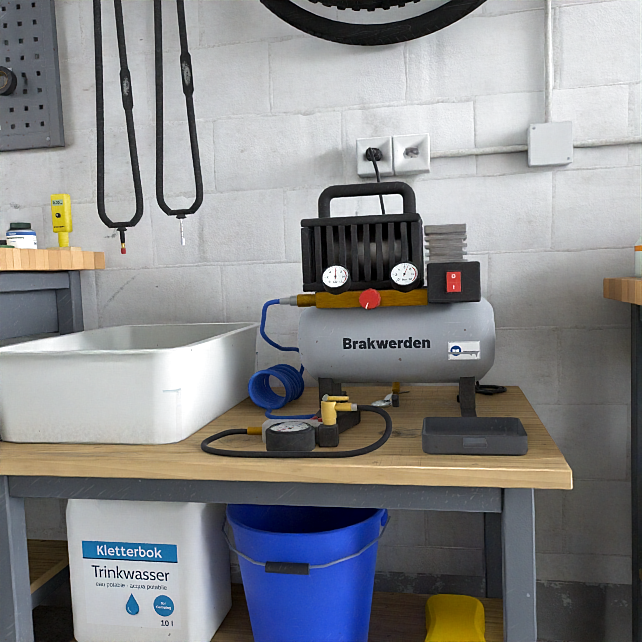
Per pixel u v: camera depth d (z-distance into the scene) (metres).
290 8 1.298
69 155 1.495
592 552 1.348
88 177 1.490
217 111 1.419
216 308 1.457
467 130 1.324
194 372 1.010
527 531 0.837
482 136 1.317
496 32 1.297
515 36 1.291
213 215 1.440
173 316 1.479
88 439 0.987
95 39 1.369
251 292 1.439
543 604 1.375
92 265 1.426
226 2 1.395
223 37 1.403
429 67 1.328
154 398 0.955
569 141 1.248
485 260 1.337
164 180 1.457
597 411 1.320
